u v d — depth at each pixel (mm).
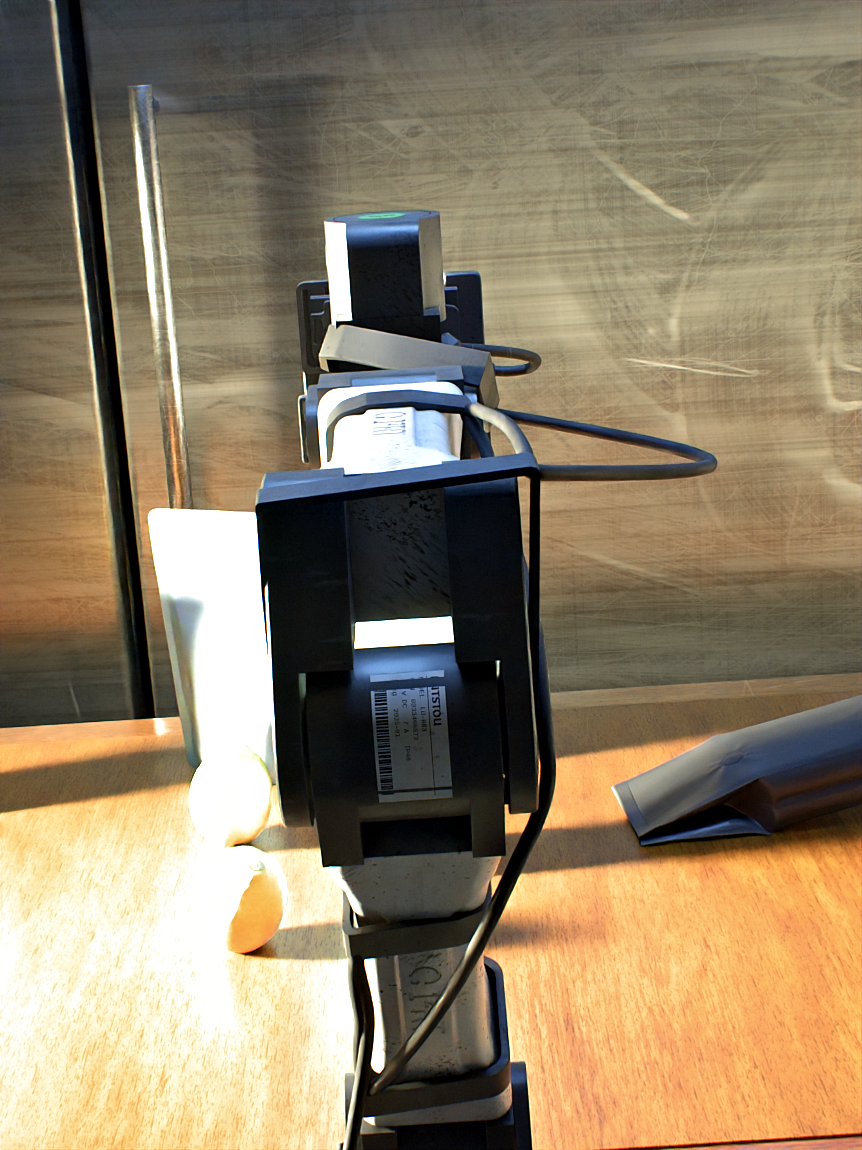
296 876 1412
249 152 1775
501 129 1767
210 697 1578
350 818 684
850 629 1890
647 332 1815
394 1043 800
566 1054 1146
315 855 1446
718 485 1853
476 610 676
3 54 1754
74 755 1683
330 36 1747
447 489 684
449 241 1794
